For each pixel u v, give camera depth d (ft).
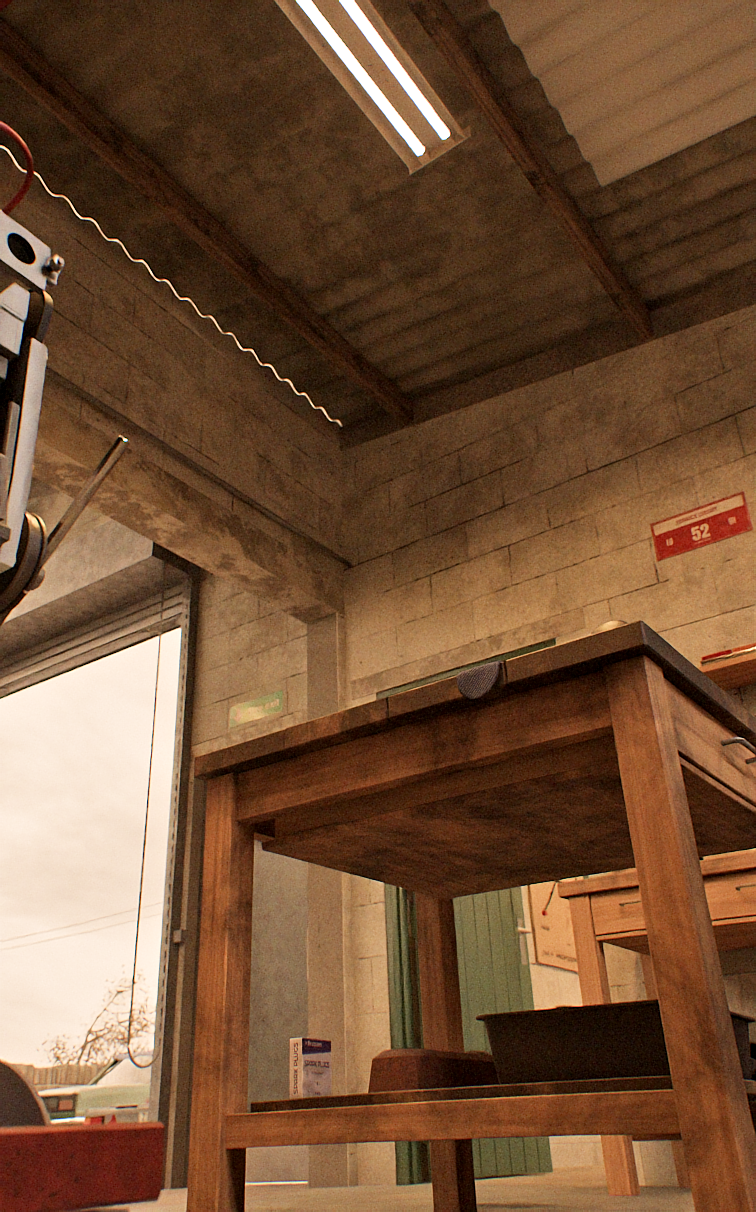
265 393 17.640
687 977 4.451
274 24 12.066
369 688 16.639
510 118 12.516
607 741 5.358
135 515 14.519
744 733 6.212
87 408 13.834
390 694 16.378
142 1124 2.483
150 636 21.074
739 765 6.034
